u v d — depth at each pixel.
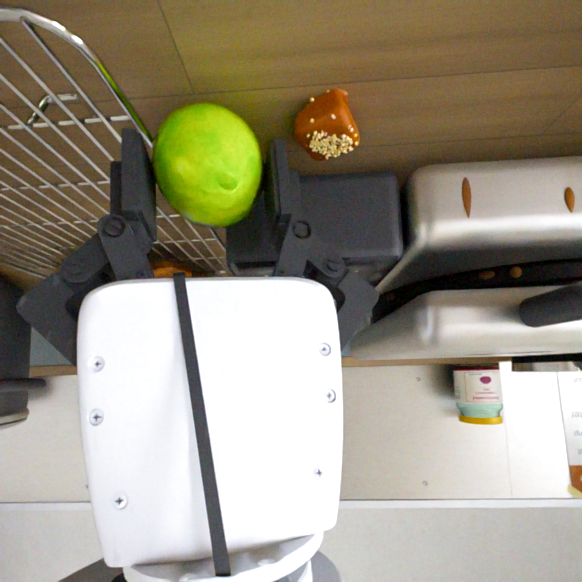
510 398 0.615
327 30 0.120
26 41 0.121
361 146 0.184
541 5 0.114
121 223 0.127
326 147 0.162
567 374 0.612
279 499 0.107
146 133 0.149
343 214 0.181
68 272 0.123
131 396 0.106
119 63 0.131
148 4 0.110
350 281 0.147
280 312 0.121
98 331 0.109
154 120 0.161
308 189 0.183
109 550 0.099
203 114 0.131
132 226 0.131
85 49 0.110
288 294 0.124
